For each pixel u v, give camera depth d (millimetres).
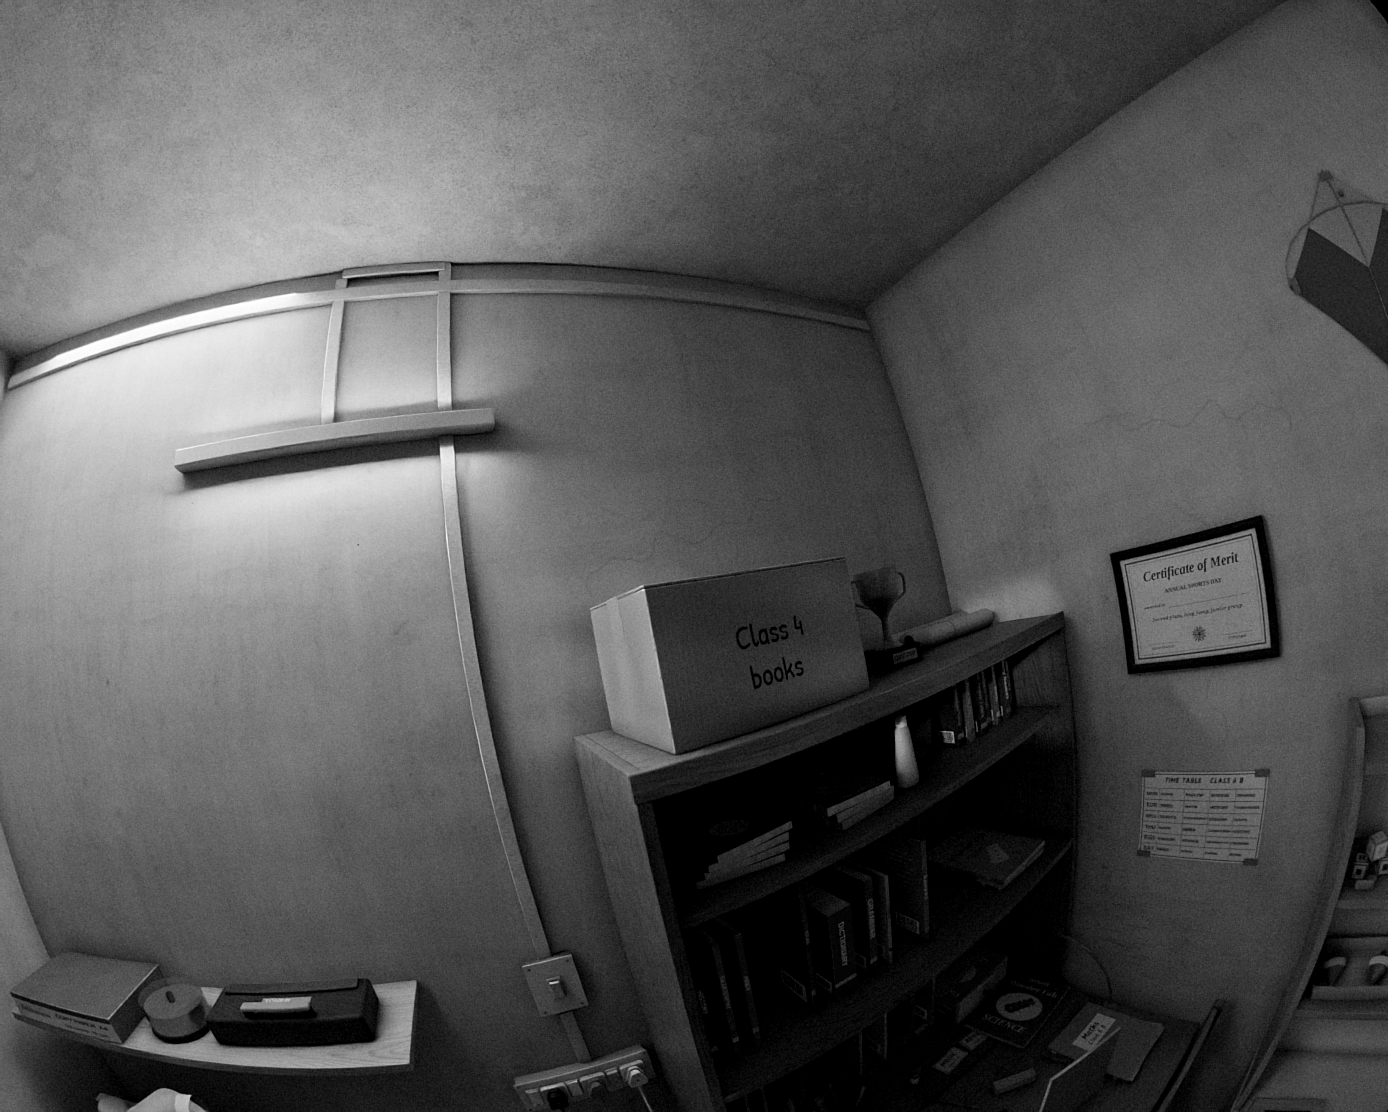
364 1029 420
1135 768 710
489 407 840
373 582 717
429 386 804
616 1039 687
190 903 463
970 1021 753
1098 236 629
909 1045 762
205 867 498
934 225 920
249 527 644
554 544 842
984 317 951
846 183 794
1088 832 798
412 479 768
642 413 952
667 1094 683
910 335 1169
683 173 747
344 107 423
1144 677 707
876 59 486
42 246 262
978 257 914
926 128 628
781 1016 592
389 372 779
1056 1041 554
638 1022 711
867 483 1147
